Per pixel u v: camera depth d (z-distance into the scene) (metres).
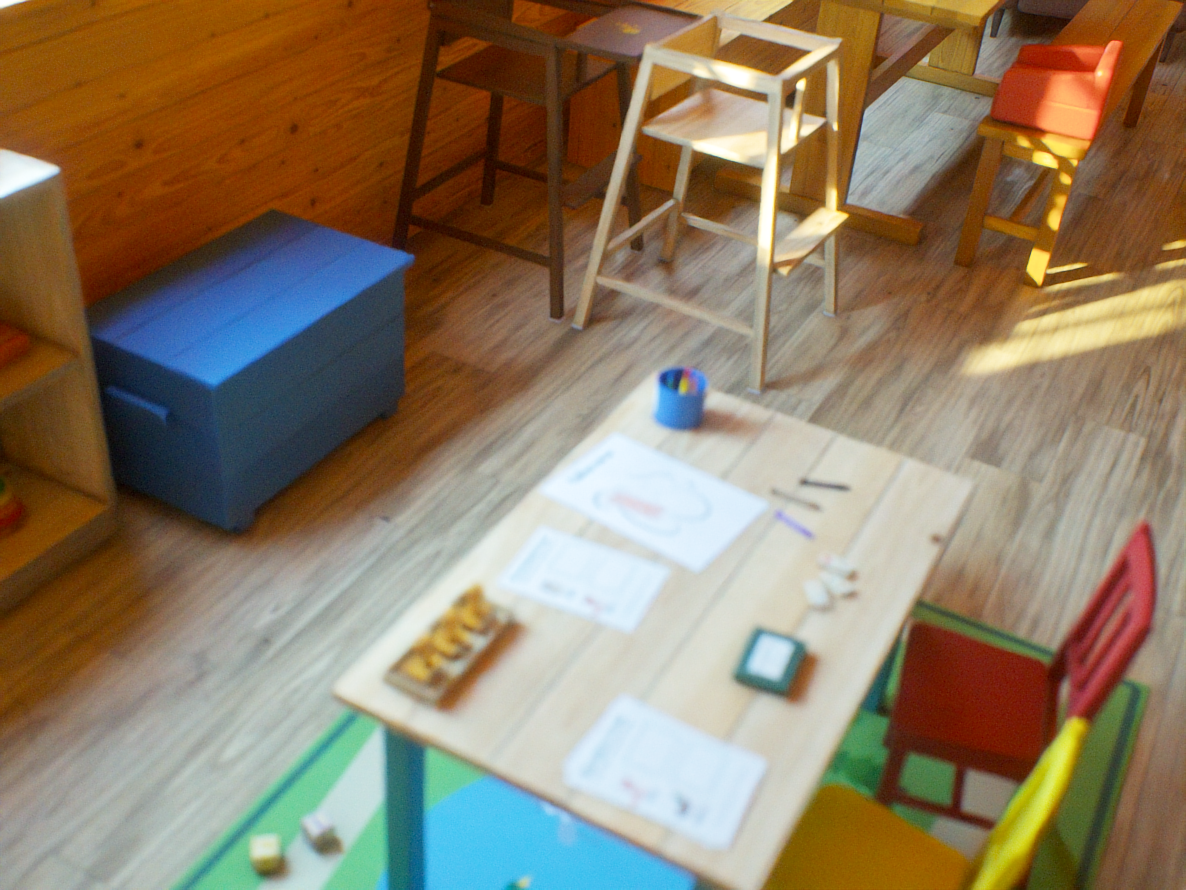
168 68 2.833
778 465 2.210
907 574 2.002
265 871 2.082
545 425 3.153
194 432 2.604
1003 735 2.044
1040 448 3.217
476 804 2.220
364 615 2.581
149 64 2.782
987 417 3.314
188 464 2.665
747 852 1.565
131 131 2.800
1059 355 3.591
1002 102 3.684
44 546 2.545
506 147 4.235
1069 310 3.806
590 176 3.564
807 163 4.120
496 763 1.649
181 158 2.958
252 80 3.079
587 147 4.352
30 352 2.453
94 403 2.523
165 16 2.777
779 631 1.880
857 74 3.906
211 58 2.937
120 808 2.171
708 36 3.365
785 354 3.497
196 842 2.127
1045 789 1.601
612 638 1.845
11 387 2.357
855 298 3.777
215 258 2.879
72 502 2.659
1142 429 3.317
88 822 2.144
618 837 1.586
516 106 4.205
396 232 3.679
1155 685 2.572
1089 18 4.613
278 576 2.655
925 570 2.012
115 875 2.067
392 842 1.927
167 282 2.780
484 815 2.203
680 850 1.561
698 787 1.636
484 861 2.129
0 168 2.251
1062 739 1.655
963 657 2.180
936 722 2.057
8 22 2.422
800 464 2.217
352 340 2.883
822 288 3.813
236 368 2.530
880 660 1.846
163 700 2.367
